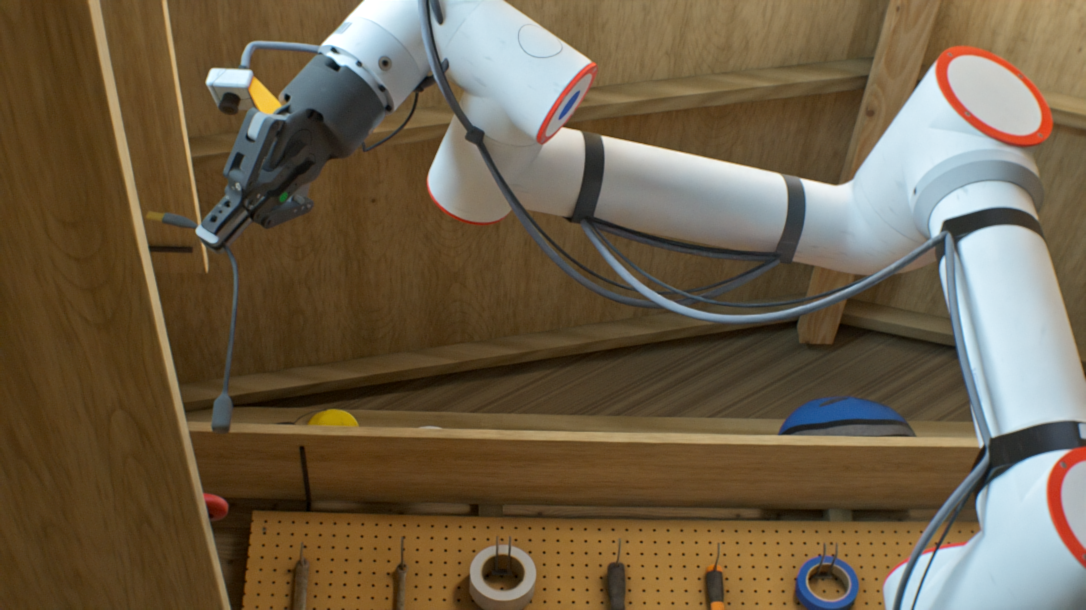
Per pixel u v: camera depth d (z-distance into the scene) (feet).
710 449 8.902
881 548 9.200
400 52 3.943
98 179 2.582
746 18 8.281
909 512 9.635
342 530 9.103
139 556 3.597
